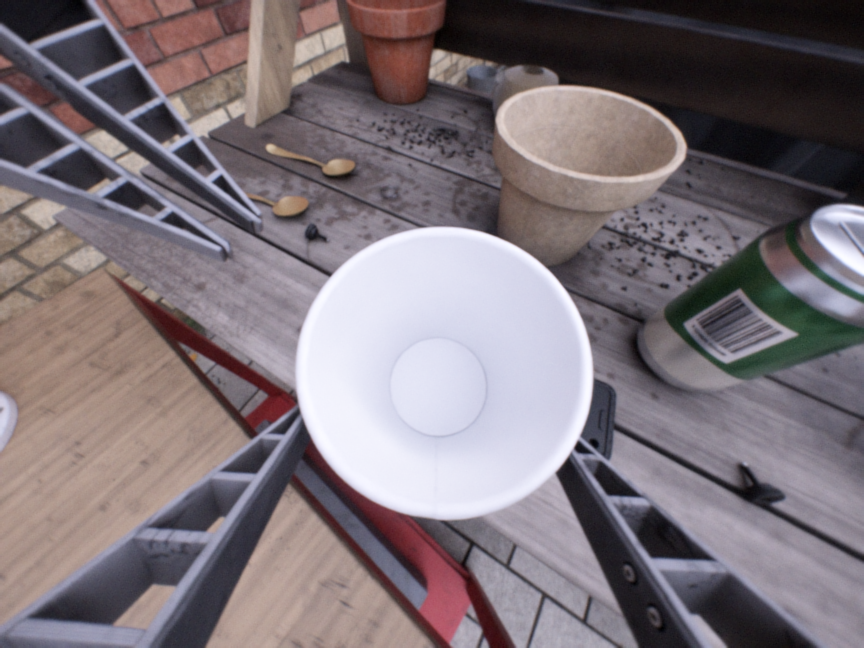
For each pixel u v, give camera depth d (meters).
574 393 0.081
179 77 0.872
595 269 0.269
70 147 0.080
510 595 0.823
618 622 0.793
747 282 0.142
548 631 0.786
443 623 0.686
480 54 0.439
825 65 0.289
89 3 0.089
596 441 0.186
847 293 0.115
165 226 0.087
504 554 0.871
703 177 0.343
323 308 0.093
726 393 0.210
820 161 0.902
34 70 0.086
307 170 0.346
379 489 0.073
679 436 0.194
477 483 0.082
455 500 0.073
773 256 0.133
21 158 0.082
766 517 0.171
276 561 0.263
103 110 0.086
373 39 0.364
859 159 0.857
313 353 0.090
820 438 0.194
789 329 0.133
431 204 0.315
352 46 0.493
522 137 0.244
